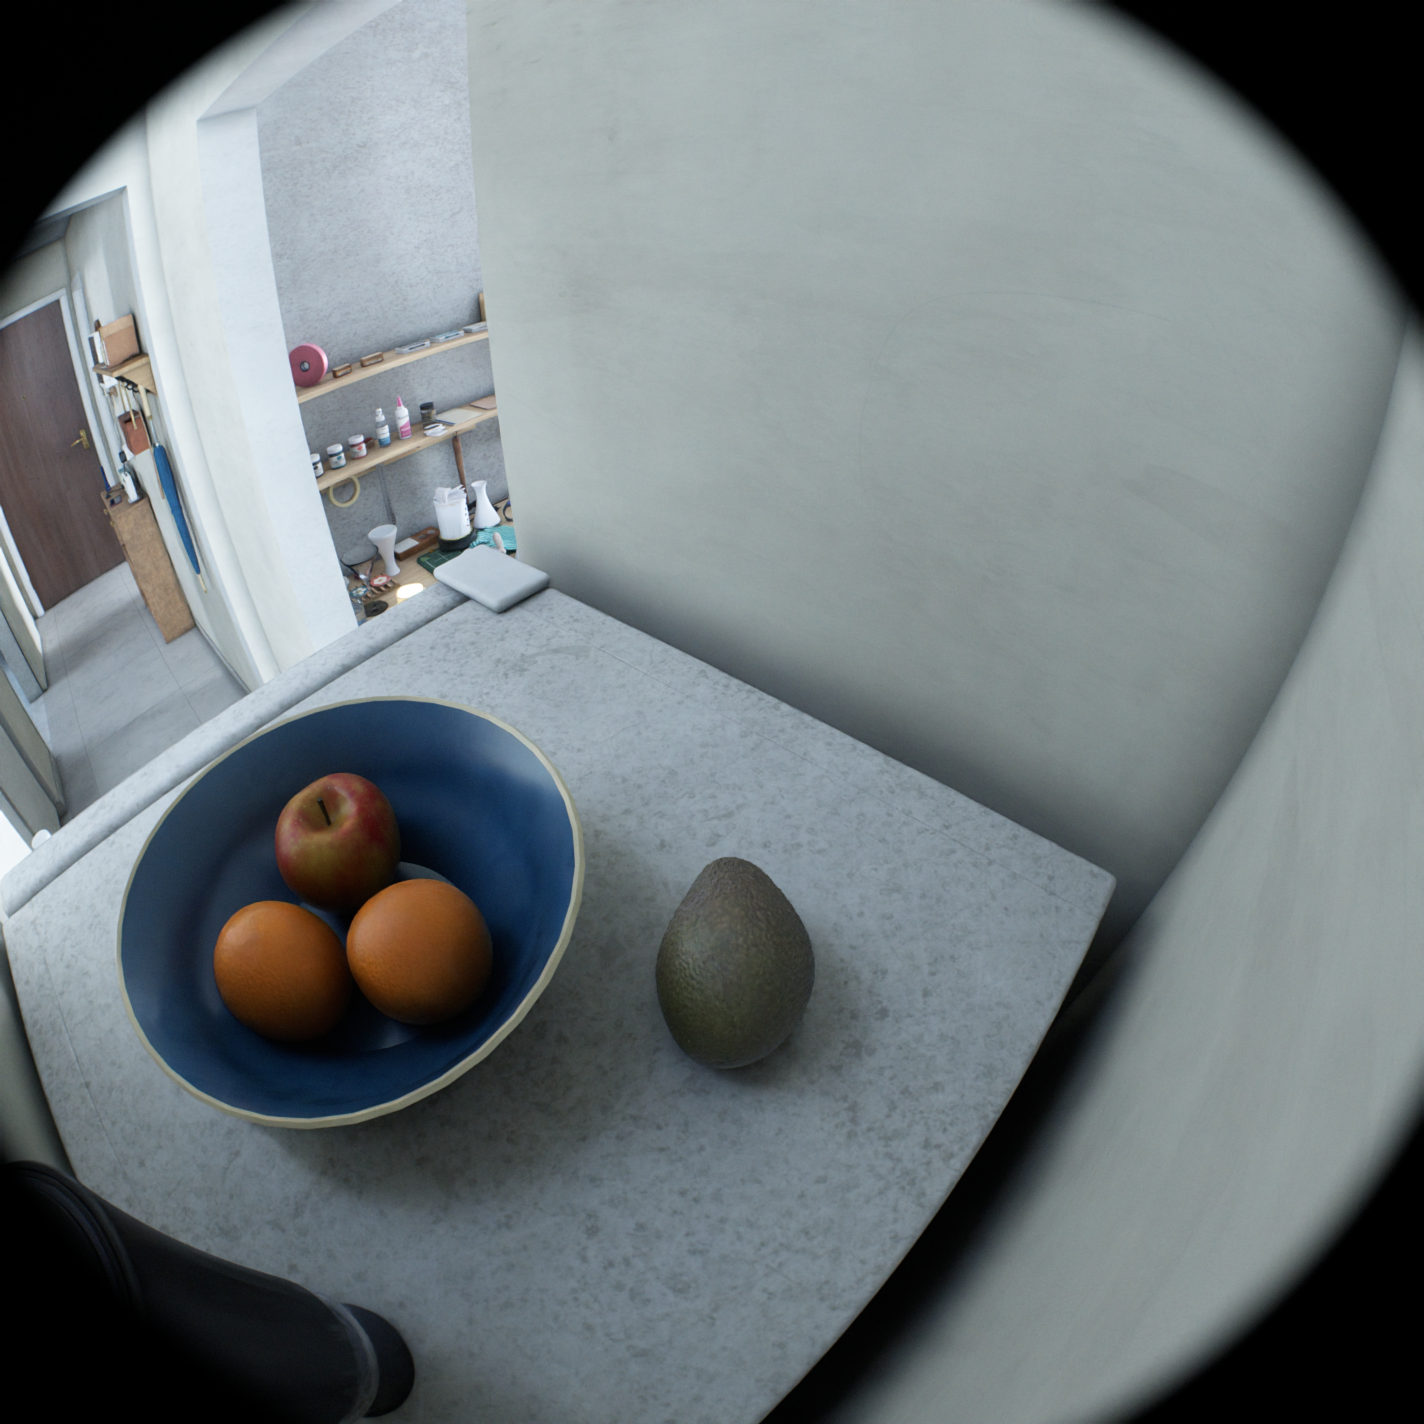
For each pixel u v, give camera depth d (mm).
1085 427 305
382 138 1363
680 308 423
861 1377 243
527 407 575
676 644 616
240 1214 232
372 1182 257
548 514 637
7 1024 271
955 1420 124
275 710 512
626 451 529
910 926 364
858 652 489
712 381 442
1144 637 341
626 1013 331
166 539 2823
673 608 593
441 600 613
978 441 350
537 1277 231
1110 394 286
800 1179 267
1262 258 194
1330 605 236
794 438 428
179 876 317
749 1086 302
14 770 1814
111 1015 299
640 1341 211
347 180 1371
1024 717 423
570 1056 314
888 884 385
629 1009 333
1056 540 350
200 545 2079
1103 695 376
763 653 552
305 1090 259
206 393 1235
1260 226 185
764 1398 190
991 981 336
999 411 332
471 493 2259
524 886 352
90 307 2278
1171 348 251
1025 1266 188
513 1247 241
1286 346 209
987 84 224
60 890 360
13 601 2787
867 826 416
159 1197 226
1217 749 337
